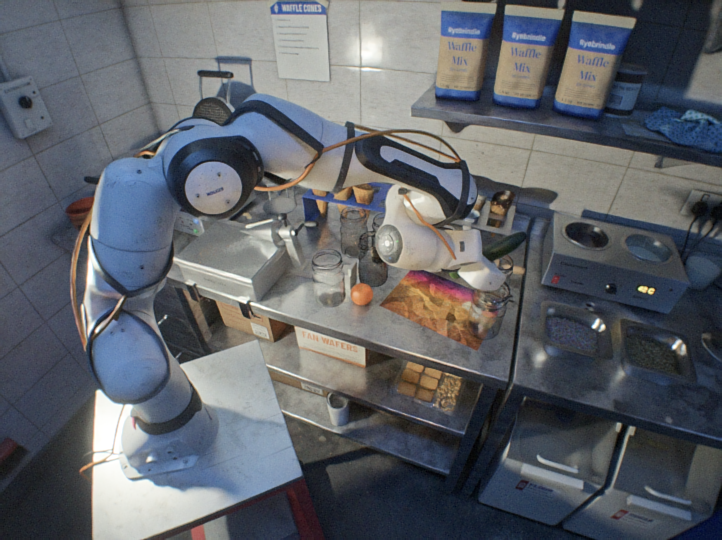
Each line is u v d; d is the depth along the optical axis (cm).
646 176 112.0
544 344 94.4
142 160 49.5
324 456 163.8
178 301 134.2
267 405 88.3
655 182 112.0
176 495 72.4
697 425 78.5
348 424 154.5
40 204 133.6
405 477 156.6
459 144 129.1
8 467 132.5
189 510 70.3
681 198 111.5
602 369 91.1
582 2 92.1
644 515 106.5
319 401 162.7
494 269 79.8
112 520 68.1
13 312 132.1
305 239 133.6
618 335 99.2
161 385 55.5
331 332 103.6
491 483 126.7
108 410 86.4
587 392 86.4
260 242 117.1
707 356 92.7
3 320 129.0
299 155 53.8
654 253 110.5
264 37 130.3
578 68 86.4
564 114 94.1
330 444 168.0
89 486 150.7
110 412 86.0
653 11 87.1
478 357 94.9
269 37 129.7
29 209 130.1
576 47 84.4
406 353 97.0
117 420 77.2
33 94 117.3
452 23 91.3
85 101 139.9
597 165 116.0
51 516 140.1
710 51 85.8
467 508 146.6
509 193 123.3
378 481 155.5
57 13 120.3
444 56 95.9
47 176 133.6
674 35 88.2
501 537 137.9
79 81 135.4
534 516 132.2
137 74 158.1
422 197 67.3
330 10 116.9
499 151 125.4
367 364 137.8
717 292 110.9
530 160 123.3
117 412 86.1
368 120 136.0
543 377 90.0
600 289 106.5
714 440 76.2
